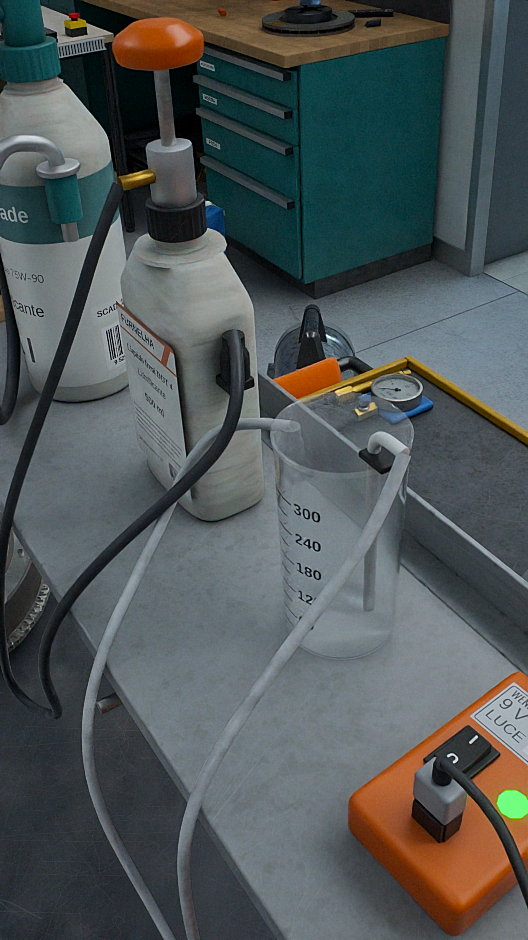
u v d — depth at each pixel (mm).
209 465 463
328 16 3120
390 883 374
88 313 633
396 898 369
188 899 424
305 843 390
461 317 3293
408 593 507
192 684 462
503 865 351
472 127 3257
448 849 357
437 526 515
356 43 2978
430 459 1215
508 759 388
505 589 481
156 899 712
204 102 3491
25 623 924
